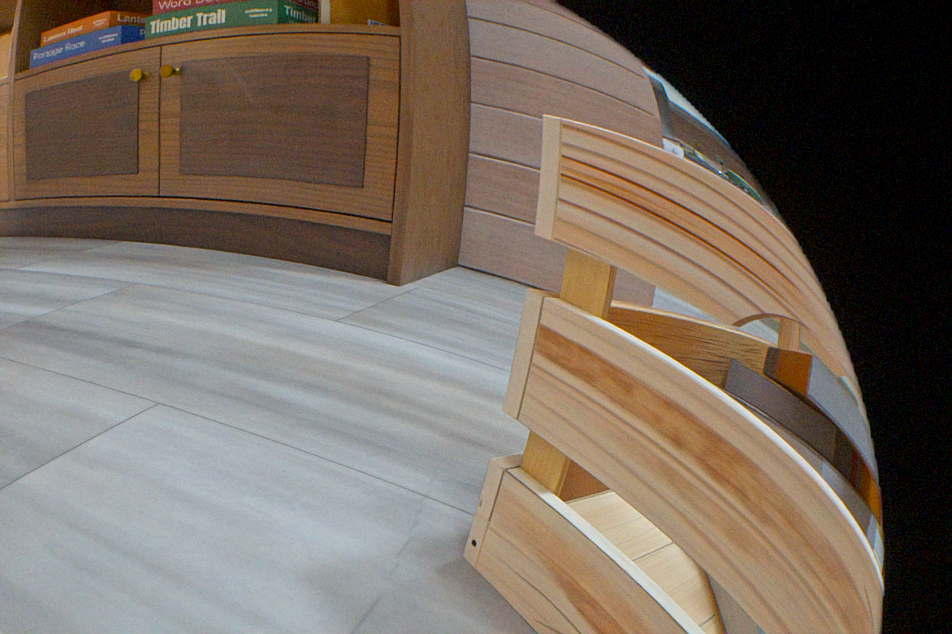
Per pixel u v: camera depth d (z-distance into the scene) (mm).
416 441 446
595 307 216
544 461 275
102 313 692
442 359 597
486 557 318
